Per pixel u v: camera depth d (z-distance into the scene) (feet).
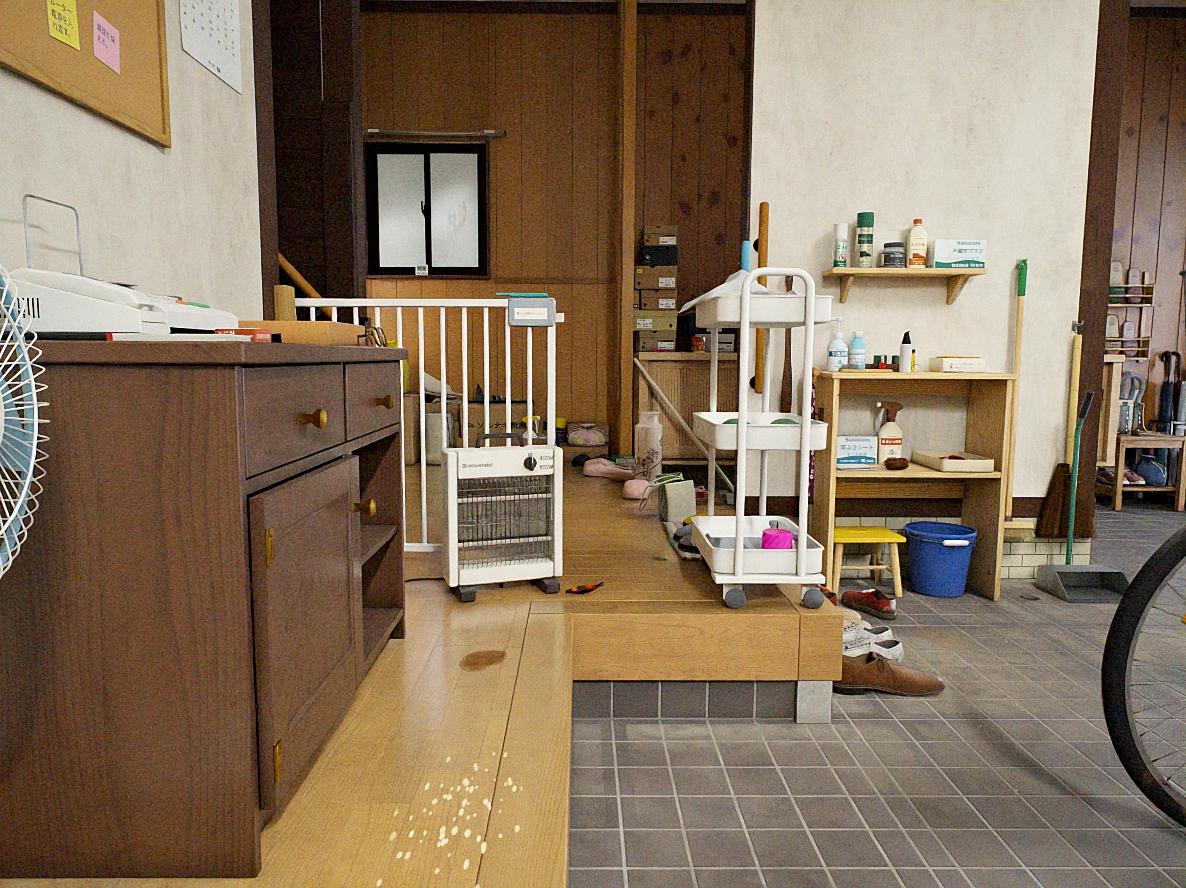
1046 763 5.801
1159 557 4.586
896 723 6.422
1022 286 10.060
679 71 15.801
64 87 4.175
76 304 3.348
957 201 10.095
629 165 14.250
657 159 15.975
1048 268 10.193
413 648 5.543
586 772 5.645
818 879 4.502
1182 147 16.038
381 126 15.862
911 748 6.013
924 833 4.941
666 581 7.218
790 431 6.303
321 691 3.704
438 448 14.669
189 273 5.629
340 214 9.763
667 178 16.015
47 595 2.976
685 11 15.639
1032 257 10.177
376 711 4.562
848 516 10.489
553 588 6.814
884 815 5.133
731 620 6.325
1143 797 5.358
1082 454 10.439
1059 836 4.924
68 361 2.851
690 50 15.761
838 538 9.672
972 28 9.877
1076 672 7.480
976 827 5.007
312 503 3.561
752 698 6.463
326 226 9.776
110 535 2.954
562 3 15.604
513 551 6.947
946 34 9.882
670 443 15.189
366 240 16.075
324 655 3.796
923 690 6.929
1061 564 10.589
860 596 9.251
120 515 2.946
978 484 10.041
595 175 15.997
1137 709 6.699
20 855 3.082
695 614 6.320
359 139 9.974
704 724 6.389
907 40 9.885
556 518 6.900
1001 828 5.005
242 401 2.956
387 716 4.500
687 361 14.999
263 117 6.916
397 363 5.471
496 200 16.044
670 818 5.088
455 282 16.195
